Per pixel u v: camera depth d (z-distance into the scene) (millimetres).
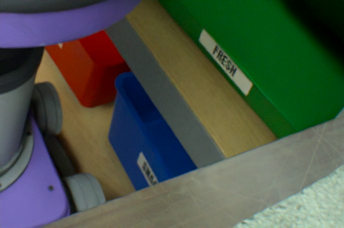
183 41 971
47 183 858
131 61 986
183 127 901
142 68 963
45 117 1028
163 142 1330
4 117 749
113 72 1272
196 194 288
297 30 1050
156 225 273
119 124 1234
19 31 514
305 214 293
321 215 295
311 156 321
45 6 500
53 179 865
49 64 1412
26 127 905
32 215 821
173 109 913
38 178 860
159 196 283
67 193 919
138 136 1169
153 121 1359
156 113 1347
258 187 300
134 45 970
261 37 1015
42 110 1024
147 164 1158
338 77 992
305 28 1059
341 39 1059
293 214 292
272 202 295
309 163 317
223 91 917
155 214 276
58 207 837
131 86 1243
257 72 956
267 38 1017
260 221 284
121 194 1224
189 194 288
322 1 1079
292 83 958
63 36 538
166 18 999
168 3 992
